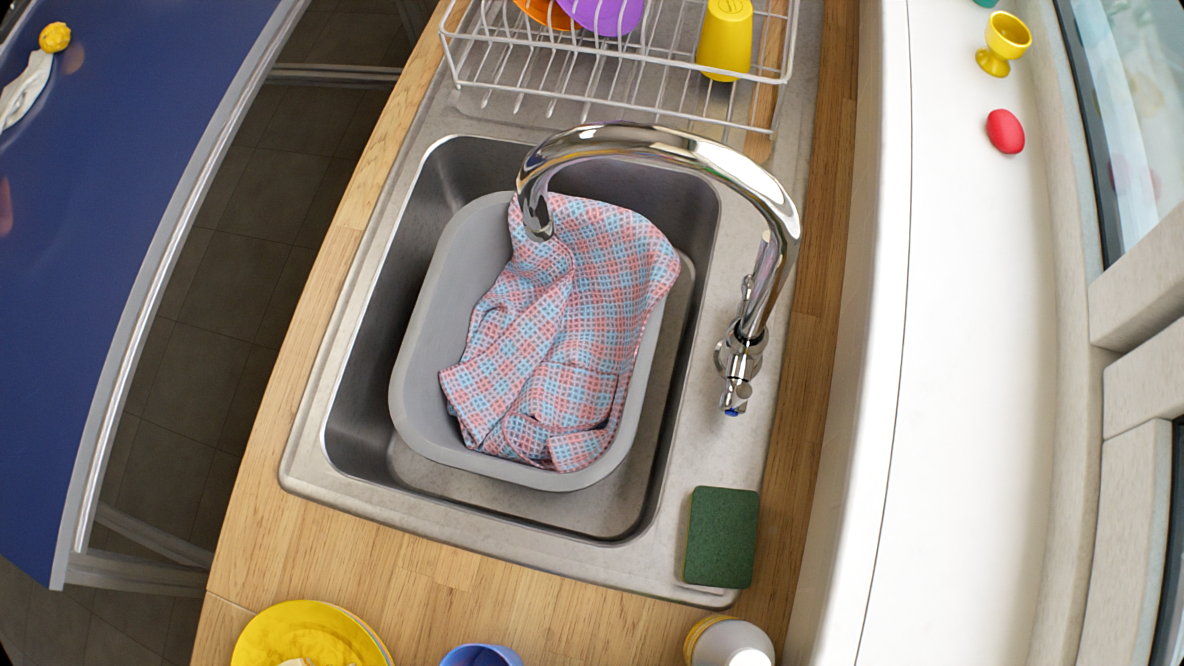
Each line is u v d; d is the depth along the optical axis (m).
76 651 1.441
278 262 1.840
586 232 0.863
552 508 0.848
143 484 1.622
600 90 0.868
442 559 0.667
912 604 0.436
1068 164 0.507
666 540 0.663
